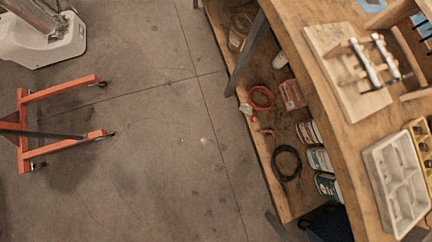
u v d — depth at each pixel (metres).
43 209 0.875
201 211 1.008
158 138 1.085
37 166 0.873
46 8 0.839
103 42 1.203
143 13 1.311
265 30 0.483
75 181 0.950
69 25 1.007
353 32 0.318
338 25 0.316
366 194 0.245
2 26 0.768
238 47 1.041
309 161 0.982
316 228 0.859
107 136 0.988
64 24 1.019
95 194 0.950
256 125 1.005
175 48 1.262
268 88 1.046
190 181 1.045
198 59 1.263
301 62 0.299
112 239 0.900
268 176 0.939
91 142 1.022
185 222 0.981
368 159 0.245
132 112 1.104
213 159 1.096
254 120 0.969
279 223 0.882
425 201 0.232
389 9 0.271
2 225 0.799
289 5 0.325
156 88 1.165
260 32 0.487
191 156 1.083
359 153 0.261
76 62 1.137
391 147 0.247
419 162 0.257
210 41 1.317
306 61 0.292
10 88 1.019
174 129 1.112
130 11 1.302
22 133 0.509
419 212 0.224
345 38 0.309
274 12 0.327
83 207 0.920
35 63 1.007
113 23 1.255
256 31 0.488
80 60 1.145
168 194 1.009
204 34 1.327
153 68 1.200
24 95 0.908
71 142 0.866
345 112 0.270
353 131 0.270
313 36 0.296
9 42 0.768
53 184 0.923
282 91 1.050
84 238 0.875
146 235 0.933
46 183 0.917
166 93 1.166
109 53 1.187
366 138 0.271
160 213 0.976
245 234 1.004
